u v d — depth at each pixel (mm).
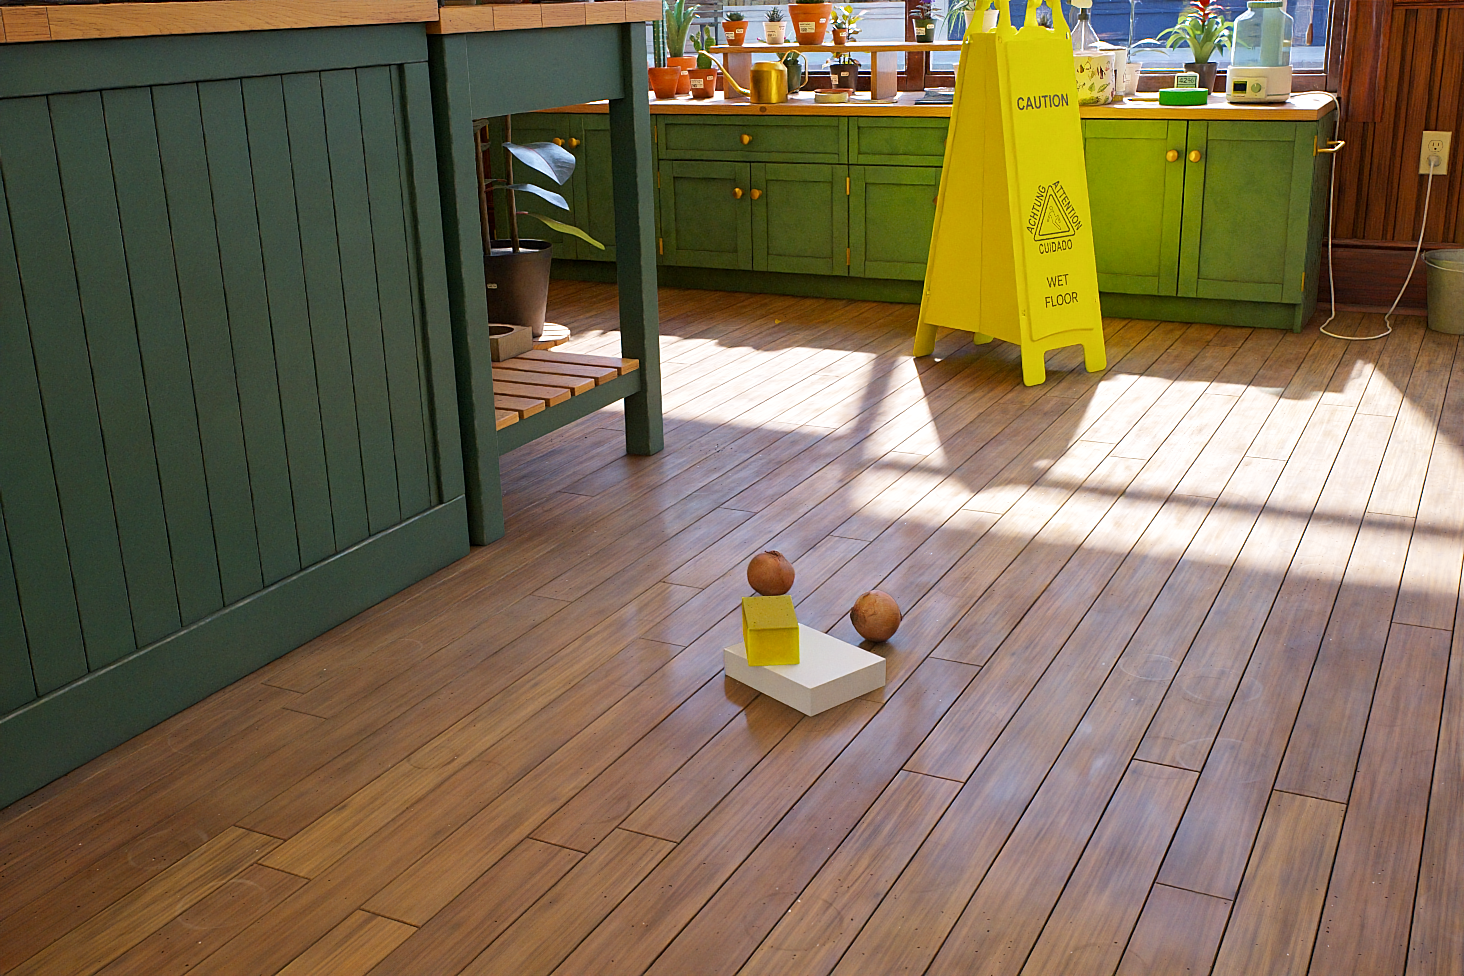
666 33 5048
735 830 1731
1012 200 3514
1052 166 3567
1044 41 3529
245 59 2024
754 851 1688
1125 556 2514
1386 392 3438
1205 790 1785
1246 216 3990
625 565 2541
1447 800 1747
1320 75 4310
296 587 2235
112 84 1839
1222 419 3270
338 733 1989
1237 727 1932
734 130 4598
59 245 1812
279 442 2181
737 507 2809
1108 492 2829
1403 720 1937
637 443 3137
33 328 1793
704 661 2169
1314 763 1838
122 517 1944
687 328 4309
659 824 1748
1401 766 1826
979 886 1610
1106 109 4058
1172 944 1503
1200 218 4037
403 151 2348
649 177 2996
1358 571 2421
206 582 2087
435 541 2522
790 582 2358
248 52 2028
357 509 2351
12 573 1807
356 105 2242
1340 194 4207
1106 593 2365
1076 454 3060
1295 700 1999
